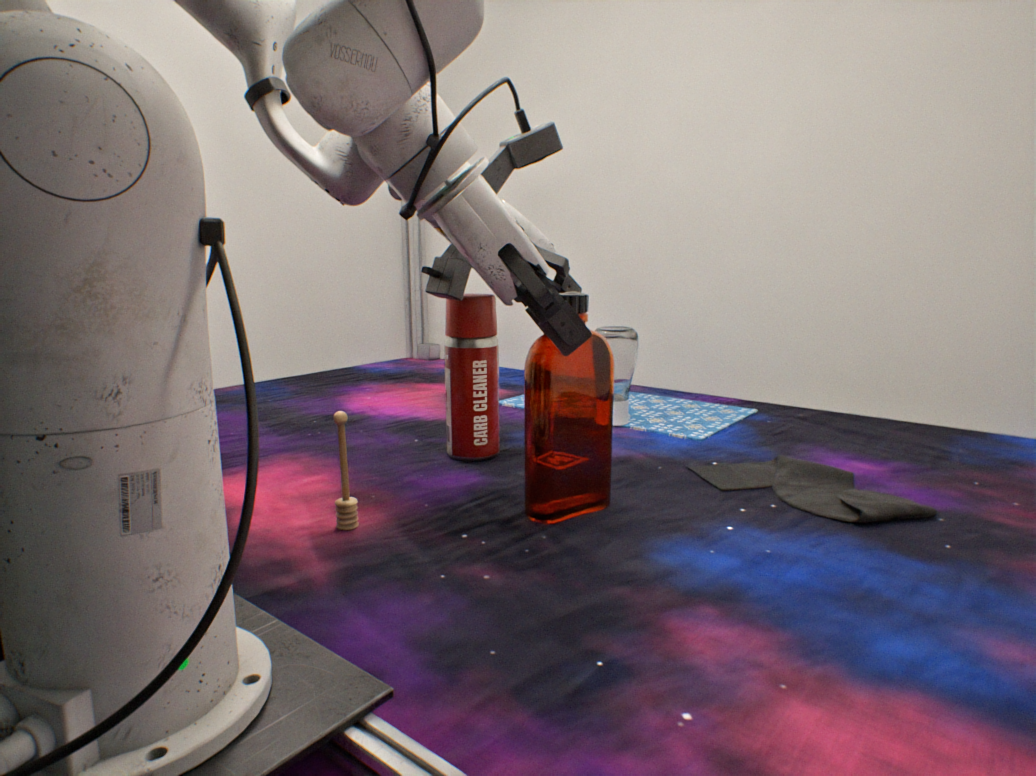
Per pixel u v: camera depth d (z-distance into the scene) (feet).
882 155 3.163
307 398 3.838
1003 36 2.830
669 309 3.960
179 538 0.974
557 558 1.827
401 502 2.240
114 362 0.877
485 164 1.766
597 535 1.974
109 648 0.933
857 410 3.403
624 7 3.846
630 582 1.695
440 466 2.613
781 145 3.433
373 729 1.088
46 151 0.784
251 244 4.184
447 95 4.777
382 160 1.706
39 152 0.781
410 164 1.685
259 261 4.239
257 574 1.746
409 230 5.050
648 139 3.877
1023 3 2.776
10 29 0.769
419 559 1.825
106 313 0.861
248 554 1.862
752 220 3.580
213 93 3.896
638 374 4.160
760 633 1.470
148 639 0.958
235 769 0.978
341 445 1.981
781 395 3.629
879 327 3.282
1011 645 1.430
